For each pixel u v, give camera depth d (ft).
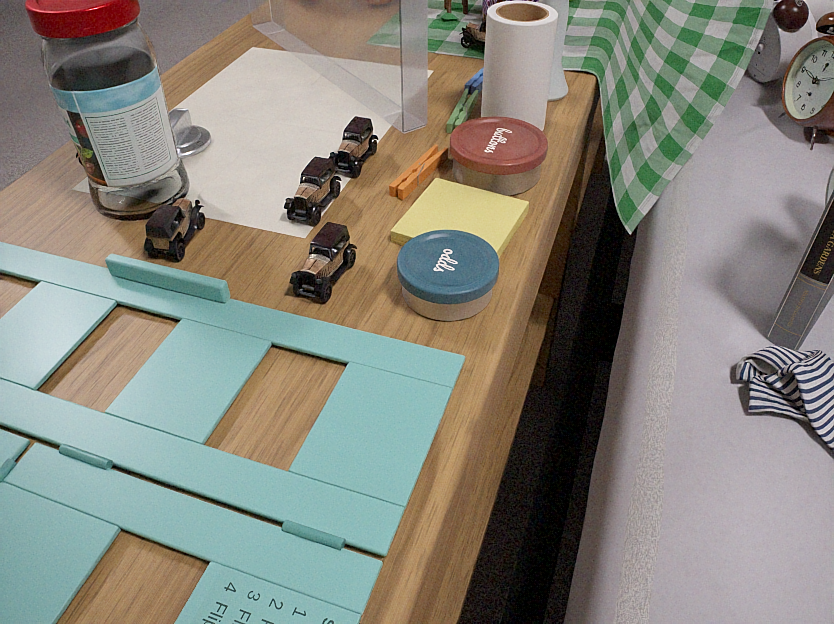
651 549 1.587
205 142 1.900
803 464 1.741
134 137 1.509
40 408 1.205
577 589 1.888
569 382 2.903
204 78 2.245
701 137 2.918
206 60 2.352
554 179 1.776
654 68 2.881
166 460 1.125
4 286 1.483
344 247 1.466
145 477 1.125
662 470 1.744
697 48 3.029
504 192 1.709
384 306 1.426
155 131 1.545
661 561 1.557
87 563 0.990
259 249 1.569
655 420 1.870
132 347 1.344
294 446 1.171
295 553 1.005
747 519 1.629
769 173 2.763
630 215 2.701
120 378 1.285
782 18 3.064
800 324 1.957
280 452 1.162
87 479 1.097
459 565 2.720
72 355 1.329
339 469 1.112
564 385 2.892
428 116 2.031
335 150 1.888
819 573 1.522
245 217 1.660
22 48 8.674
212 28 9.000
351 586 0.967
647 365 2.051
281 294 1.456
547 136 1.941
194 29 8.988
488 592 3.432
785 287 2.247
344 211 1.676
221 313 1.383
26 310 1.394
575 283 5.161
